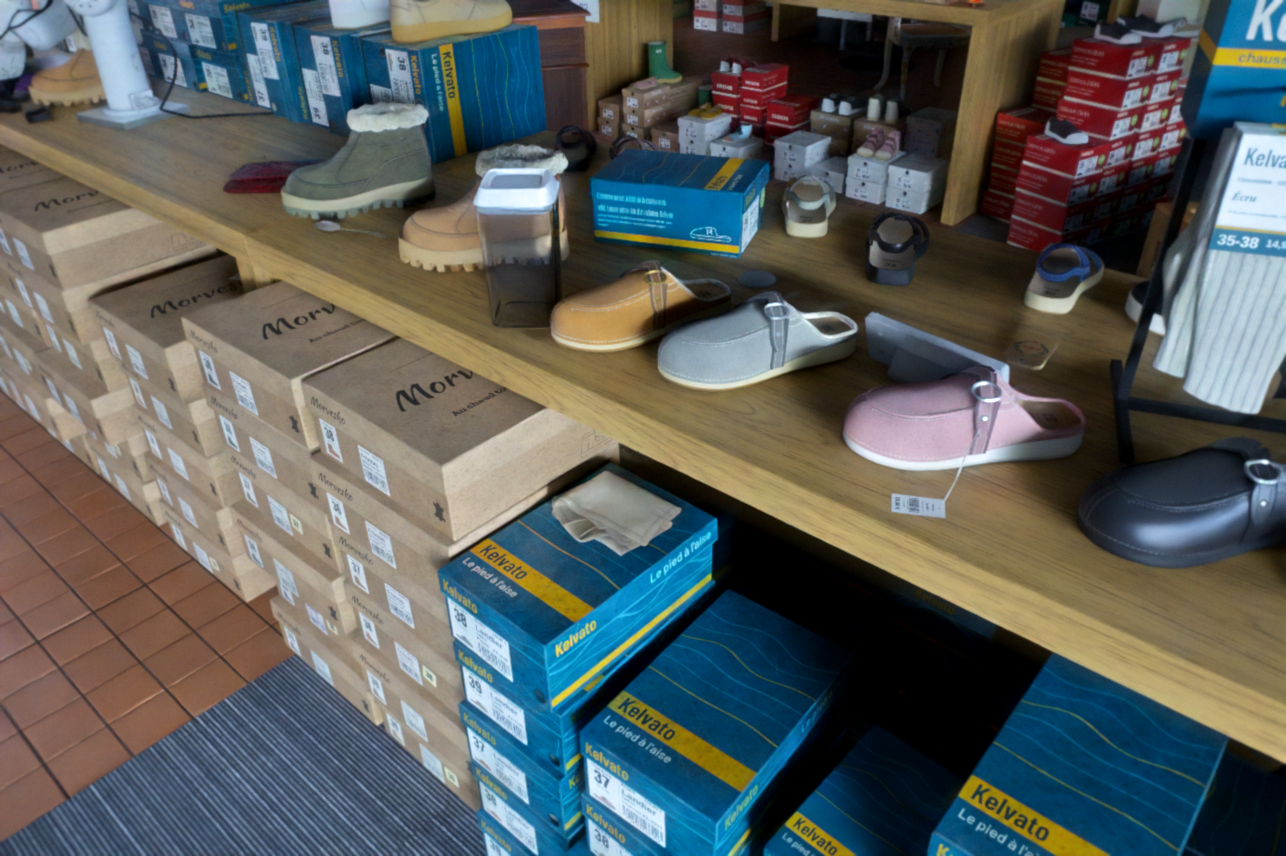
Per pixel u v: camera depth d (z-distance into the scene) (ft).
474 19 6.298
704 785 3.443
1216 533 2.788
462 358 4.285
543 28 11.648
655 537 4.026
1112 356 3.949
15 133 7.104
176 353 5.508
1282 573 2.816
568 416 3.930
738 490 3.426
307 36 6.685
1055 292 4.332
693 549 4.062
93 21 6.932
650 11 16.315
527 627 3.585
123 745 5.540
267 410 4.671
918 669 5.286
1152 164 11.611
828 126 14.579
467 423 3.989
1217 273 2.833
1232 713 2.505
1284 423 3.430
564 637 3.569
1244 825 3.716
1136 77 10.649
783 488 3.268
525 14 11.479
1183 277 2.946
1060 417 3.375
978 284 4.569
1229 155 2.703
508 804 4.395
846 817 3.493
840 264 4.793
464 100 6.282
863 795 3.570
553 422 4.135
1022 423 3.220
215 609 6.481
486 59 6.313
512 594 3.740
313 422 4.502
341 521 4.579
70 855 4.943
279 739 5.553
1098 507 2.850
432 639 4.528
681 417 3.590
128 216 6.284
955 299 4.431
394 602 4.632
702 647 4.017
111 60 7.032
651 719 3.700
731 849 3.557
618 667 3.935
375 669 5.048
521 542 4.010
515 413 4.051
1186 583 2.785
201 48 7.749
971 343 4.061
